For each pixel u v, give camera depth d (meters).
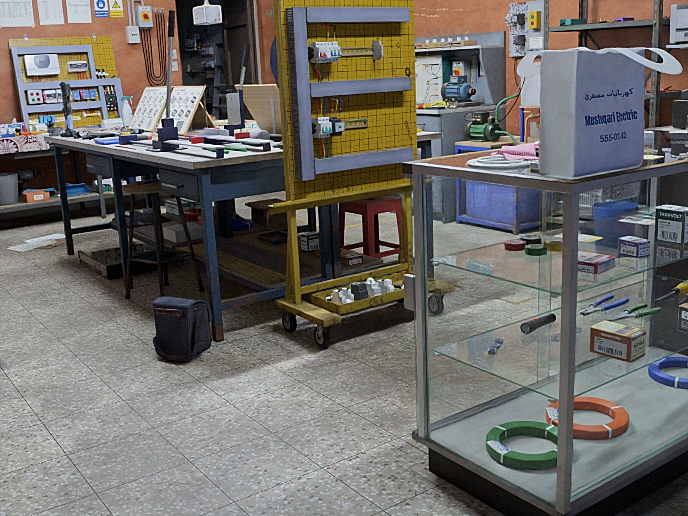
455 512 2.077
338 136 3.376
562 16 5.354
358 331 3.529
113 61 7.045
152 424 2.685
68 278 4.694
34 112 6.596
